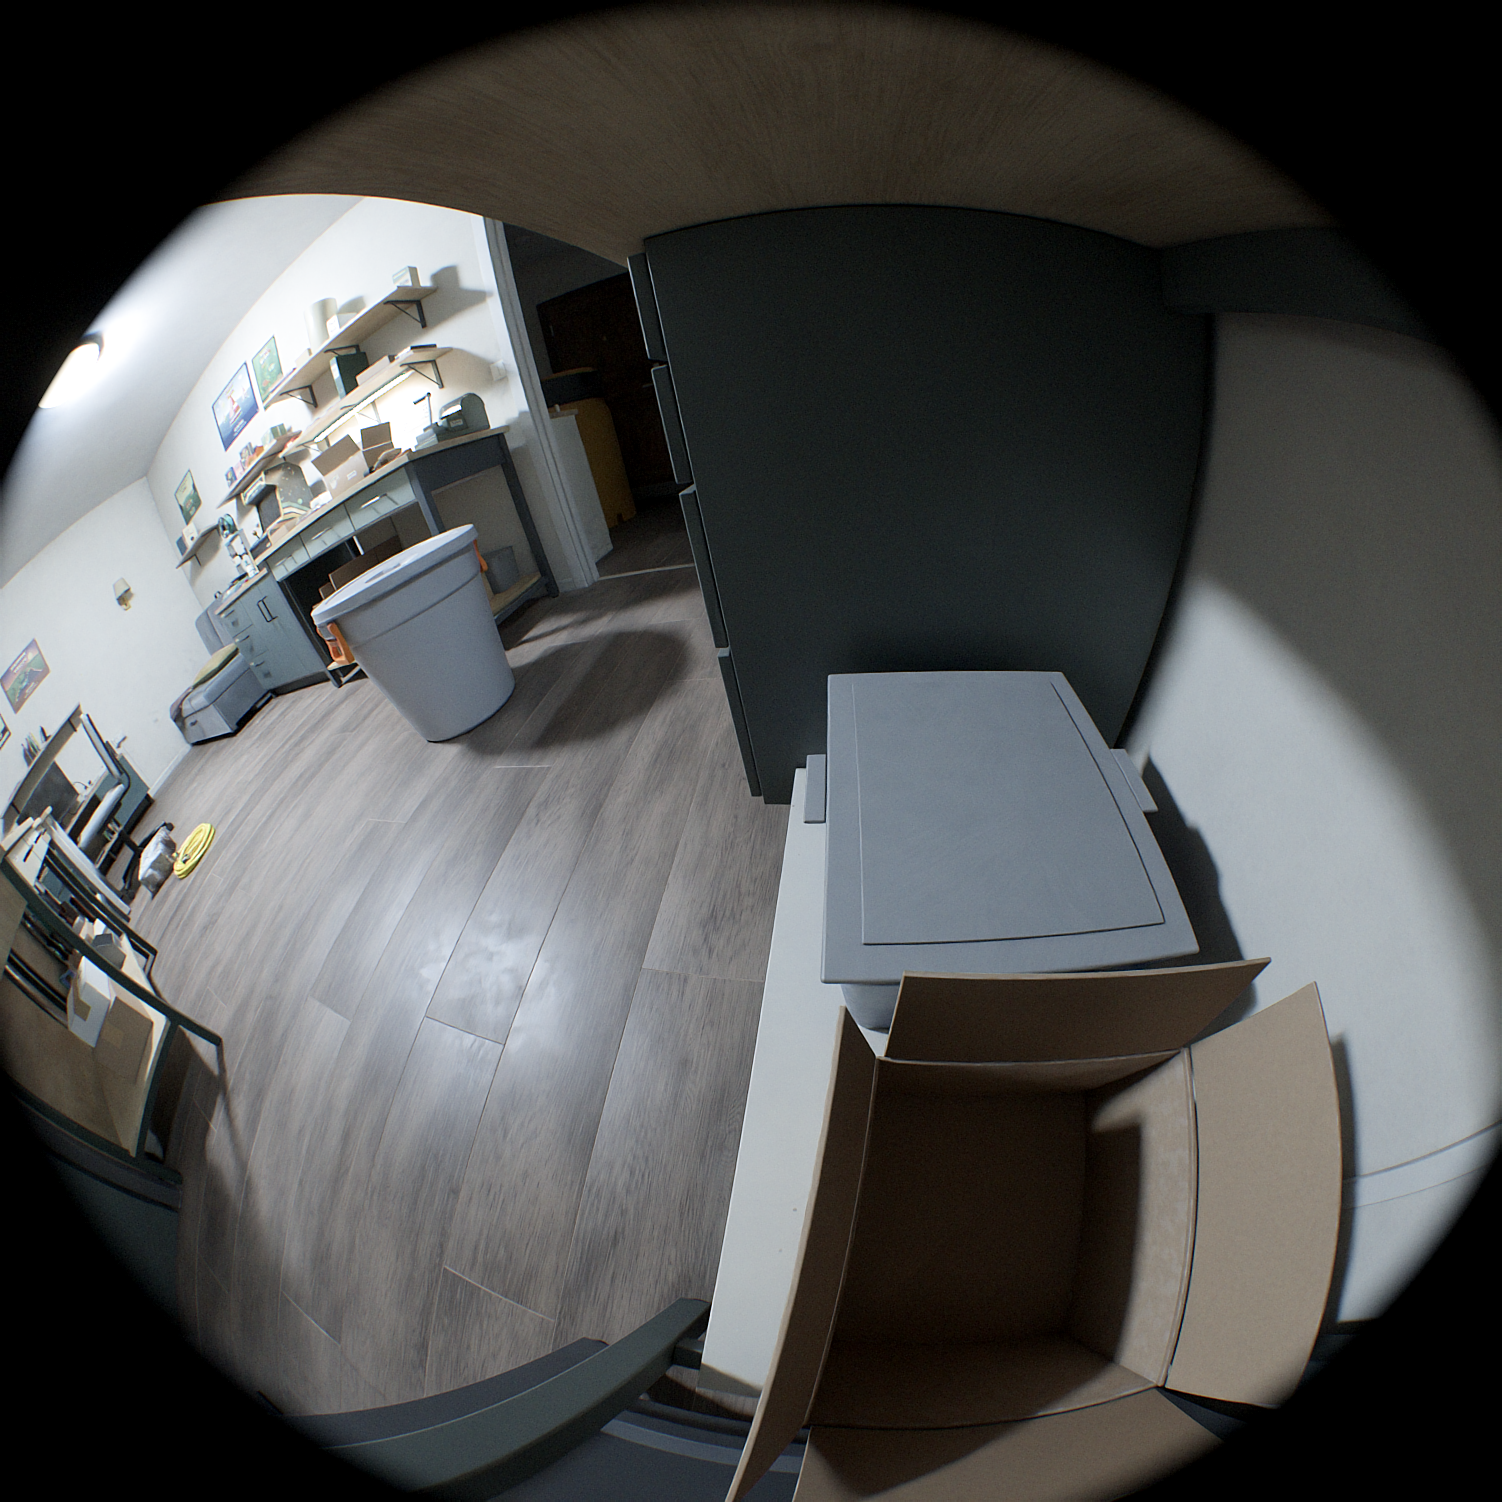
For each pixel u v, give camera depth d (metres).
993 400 0.314
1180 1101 0.192
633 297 2.275
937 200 0.166
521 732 1.206
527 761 1.106
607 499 2.855
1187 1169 0.154
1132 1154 0.219
